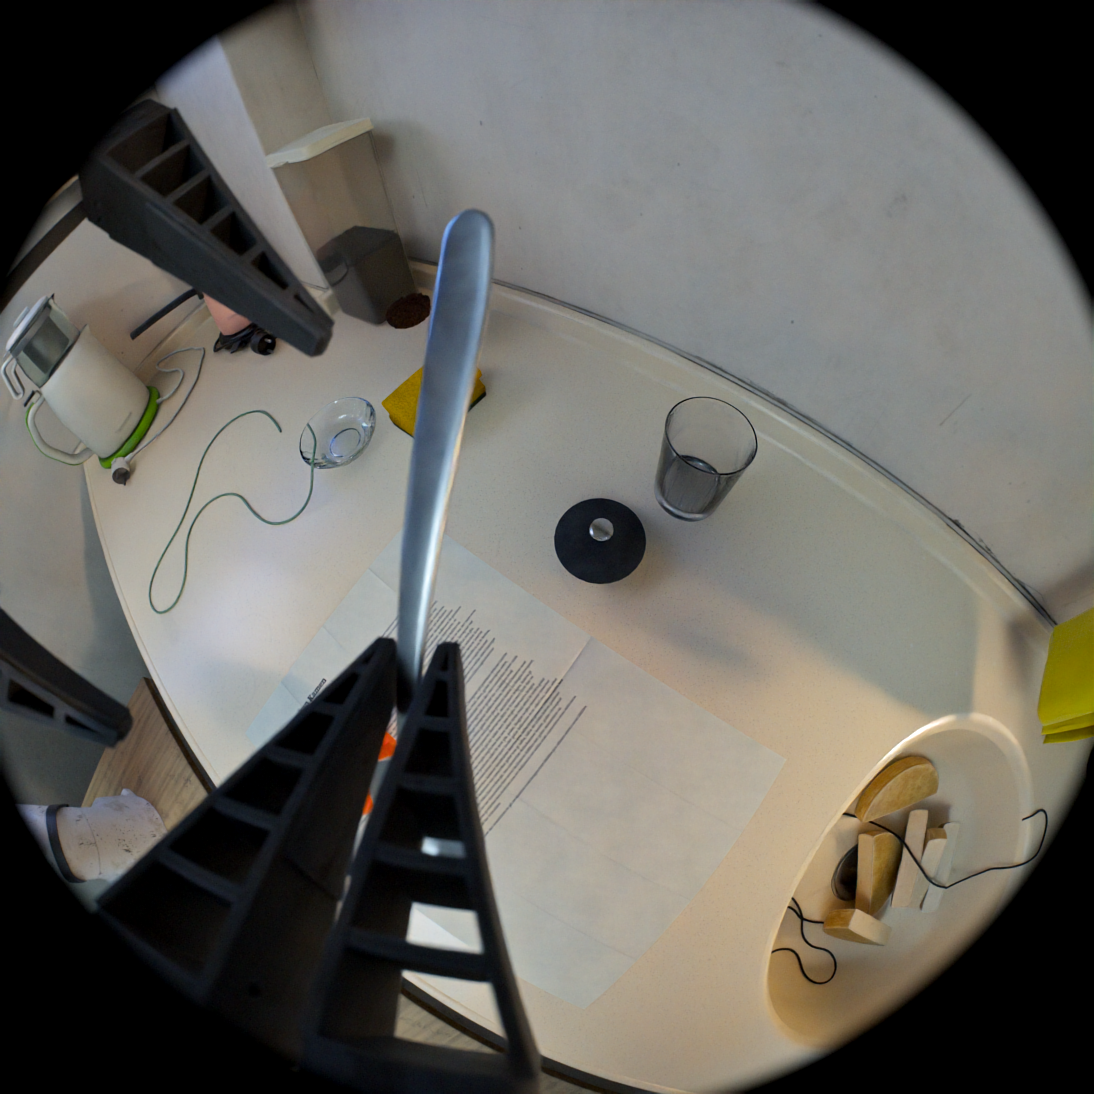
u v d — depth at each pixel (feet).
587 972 0.751
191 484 1.531
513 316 1.740
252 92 0.793
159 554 1.394
